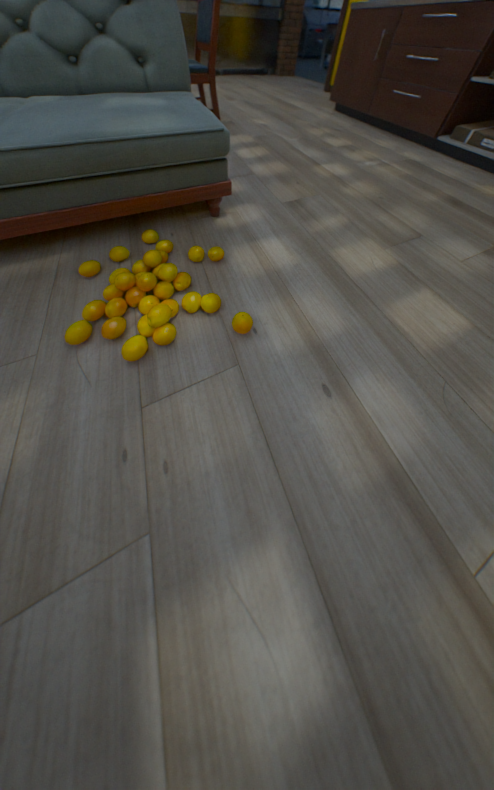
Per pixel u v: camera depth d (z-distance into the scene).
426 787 0.248
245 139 1.697
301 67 5.424
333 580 0.340
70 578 0.332
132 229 0.903
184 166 0.770
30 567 0.338
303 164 1.414
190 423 0.468
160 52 0.999
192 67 1.489
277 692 0.281
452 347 0.606
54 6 0.851
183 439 0.449
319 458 0.437
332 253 0.849
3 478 0.402
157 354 0.563
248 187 1.180
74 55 0.928
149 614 0.315
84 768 0.248
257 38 3.766
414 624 0.317
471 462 0.442
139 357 0.535
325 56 8.173
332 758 0.256
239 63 3.879
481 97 1.521
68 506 0.382
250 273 0.763
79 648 0.296
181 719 0.268
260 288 0.720
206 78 1.559
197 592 0.328
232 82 3.501
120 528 0.367
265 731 0.265
